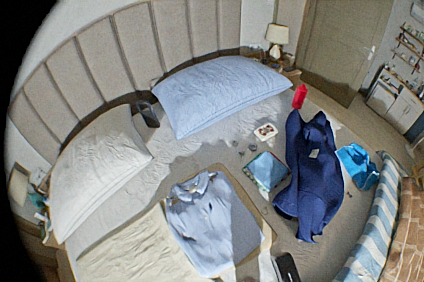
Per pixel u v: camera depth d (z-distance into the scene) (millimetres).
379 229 283
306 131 504
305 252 342
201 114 492
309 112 709
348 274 224
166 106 539
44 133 241
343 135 626
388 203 342
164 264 298
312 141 512
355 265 238
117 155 350
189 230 334
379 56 1494
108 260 253
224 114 566
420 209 273
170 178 469
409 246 203
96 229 308
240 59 683
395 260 198
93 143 331
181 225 336
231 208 371
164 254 317
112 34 335
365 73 1281
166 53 636
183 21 550
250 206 403
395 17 658
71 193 236
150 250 316
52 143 313
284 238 371
